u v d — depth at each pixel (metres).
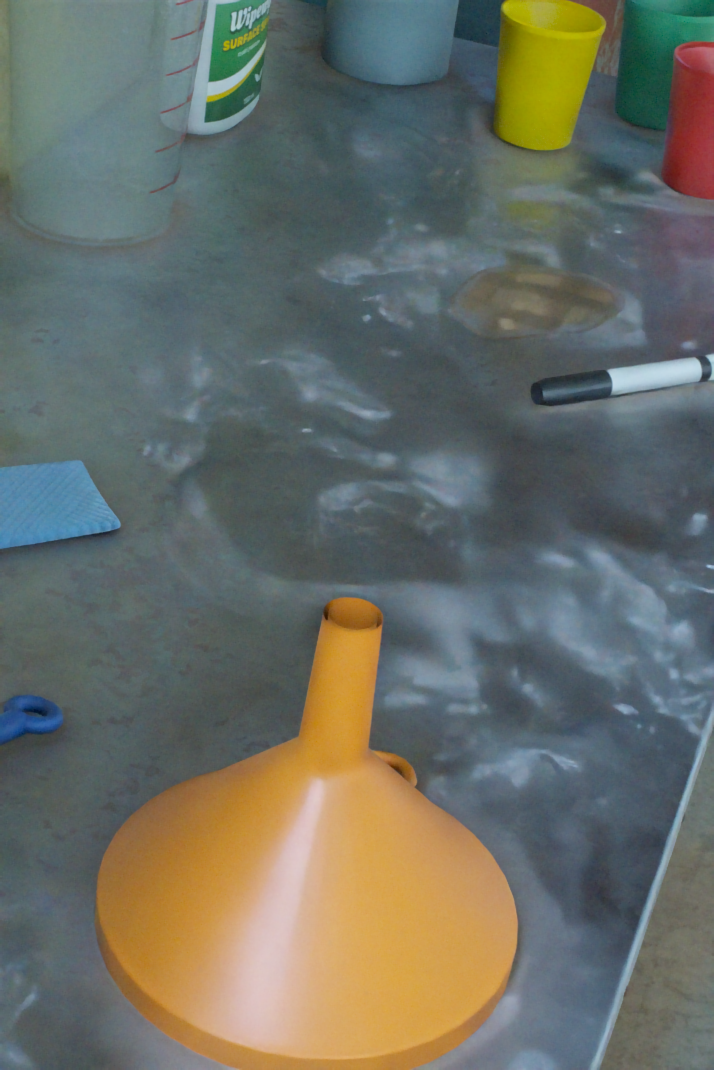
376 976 0.739
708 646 0.995
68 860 0.816
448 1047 0.754
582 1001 0.786
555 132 1.484
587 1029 0.774
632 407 1.186
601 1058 0.768
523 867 0.846
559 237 1.369
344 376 1.173
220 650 0.944
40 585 0.968
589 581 1.029
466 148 1.478
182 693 0.914
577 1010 0.781
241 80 1.435
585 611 1.007
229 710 0.908
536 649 0.975
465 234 1.354
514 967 0.797
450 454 1.116
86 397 1.118
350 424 1.129
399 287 1.276
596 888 0.841
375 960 0.740
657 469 1.130
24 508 1.004
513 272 1.314
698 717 0.946
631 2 1.516
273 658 0.944
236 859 0.748
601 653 0.979
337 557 1.019
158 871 0.768
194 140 1.429
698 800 2.124
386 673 0.945
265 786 0.754
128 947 0.758
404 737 0.908
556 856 0.854
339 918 0.738
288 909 0.737
